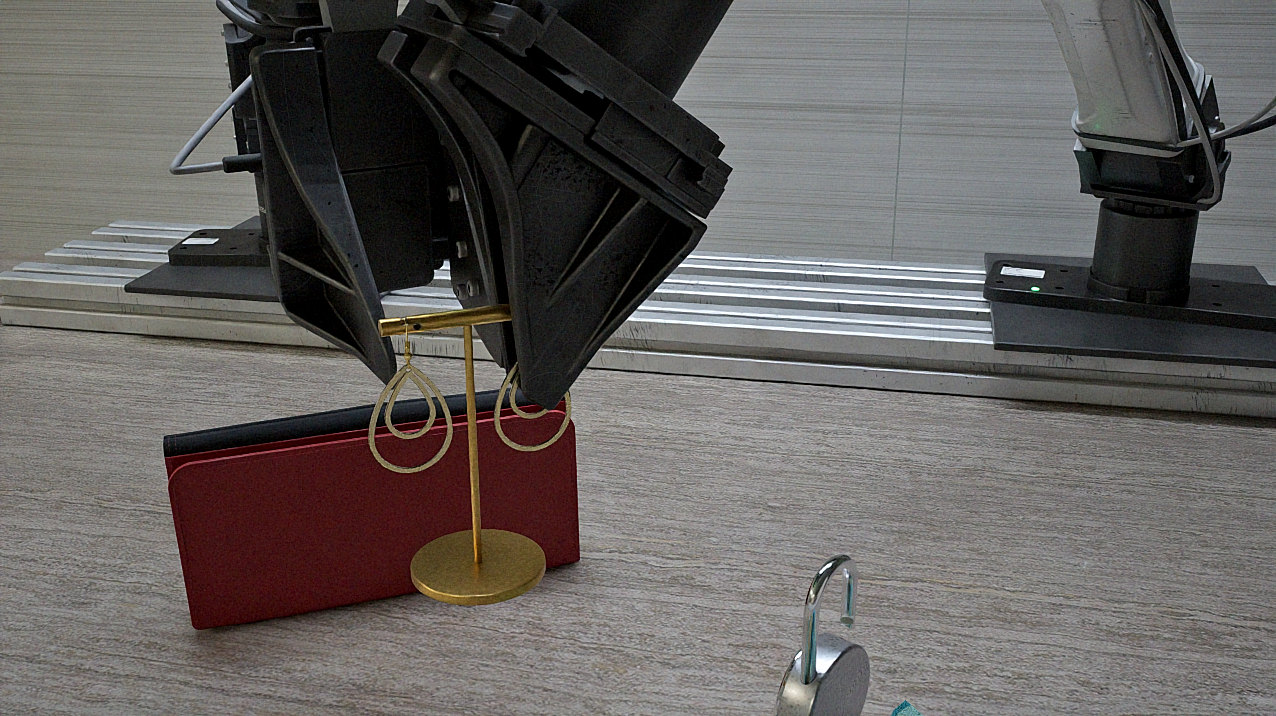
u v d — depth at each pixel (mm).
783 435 774
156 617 596
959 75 2419
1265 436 763
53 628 589
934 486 709
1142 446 753
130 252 1017
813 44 2457
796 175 2563
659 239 400
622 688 541
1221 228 2418
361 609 600
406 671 554
